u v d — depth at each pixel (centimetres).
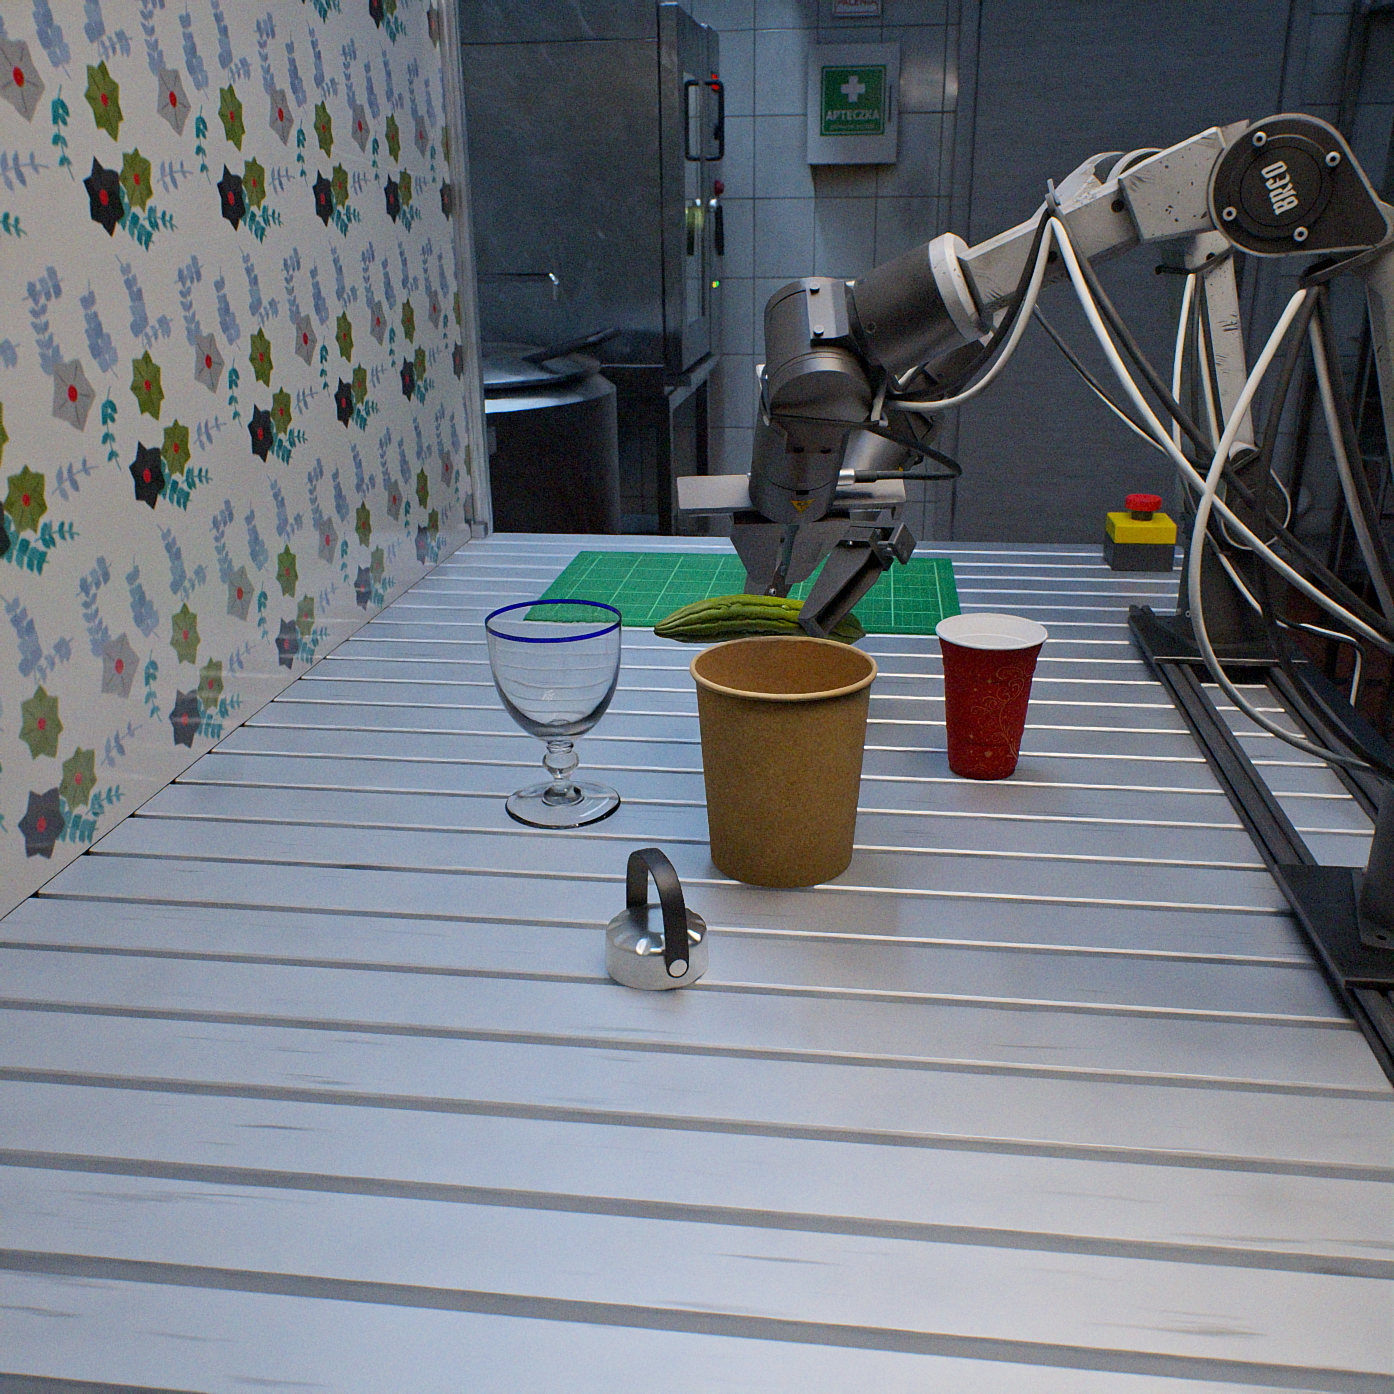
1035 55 415.6
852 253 442.5
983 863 86.4
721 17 423.5
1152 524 152.4
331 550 128.5
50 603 84.8
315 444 124.0
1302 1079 64.9
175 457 99.3
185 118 99.1
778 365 74.3
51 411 84.3
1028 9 411.6
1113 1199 57.3
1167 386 443.9
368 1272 53.8
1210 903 81.2
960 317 70.6
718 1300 52.2
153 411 96.1
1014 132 423.8
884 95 412.9
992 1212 56.6
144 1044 68.7
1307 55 405.7
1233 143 61.4
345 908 82.0
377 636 133.6
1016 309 68.8
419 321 150.8
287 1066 66.8
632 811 94.4
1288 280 427.8
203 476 103.6
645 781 99.3
